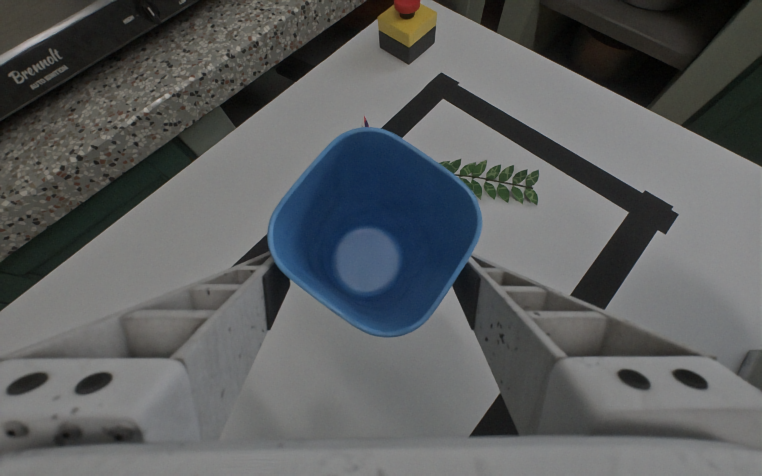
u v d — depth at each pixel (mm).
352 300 161
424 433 331
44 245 544
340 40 1026
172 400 54
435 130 479
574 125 467
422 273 150
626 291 373
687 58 880
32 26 454
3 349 392
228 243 429
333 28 1050
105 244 440
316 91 524
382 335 102
